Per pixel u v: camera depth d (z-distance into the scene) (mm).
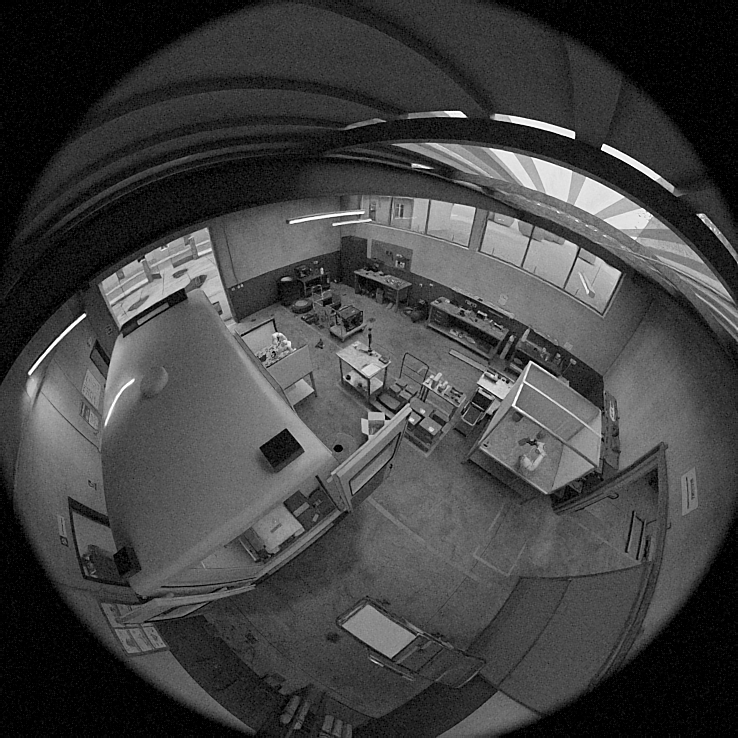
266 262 6130
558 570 1894
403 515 2988
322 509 2329
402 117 332
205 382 1460
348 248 7188
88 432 1469
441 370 5292
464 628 1522
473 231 4508
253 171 508
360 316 5874
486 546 2529
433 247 5536
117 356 1596
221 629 1063
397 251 6399
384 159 1088
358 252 6997
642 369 2057
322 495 2458
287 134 472
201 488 908
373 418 3906
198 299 2504
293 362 3516
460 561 2398
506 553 2384
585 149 141
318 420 4157
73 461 837
